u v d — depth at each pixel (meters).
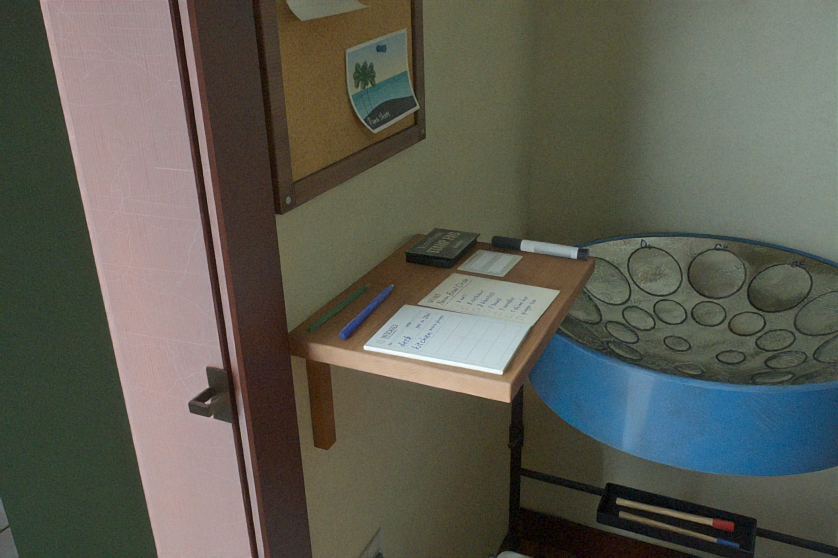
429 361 0.768
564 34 1.462
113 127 0.687
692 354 1.290
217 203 0.677
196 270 0.710
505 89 1.378
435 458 1.325
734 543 1.284
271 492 0.825
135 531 1.138
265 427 0.796
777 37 1.313
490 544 1.740
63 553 1.254
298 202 0.787
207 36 0.631
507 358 0.759
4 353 1.109
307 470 0.922
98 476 1.125
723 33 1.346
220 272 0.705
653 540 1.811
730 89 1.375
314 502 0.950
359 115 0.865
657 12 1.379
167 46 0.628
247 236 0.720
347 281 0.944
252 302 0.743
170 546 0.900
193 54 0.626
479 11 1.210
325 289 0.898
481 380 0.737
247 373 0.752
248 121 0.697
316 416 0.906
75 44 0.669
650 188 1.503
